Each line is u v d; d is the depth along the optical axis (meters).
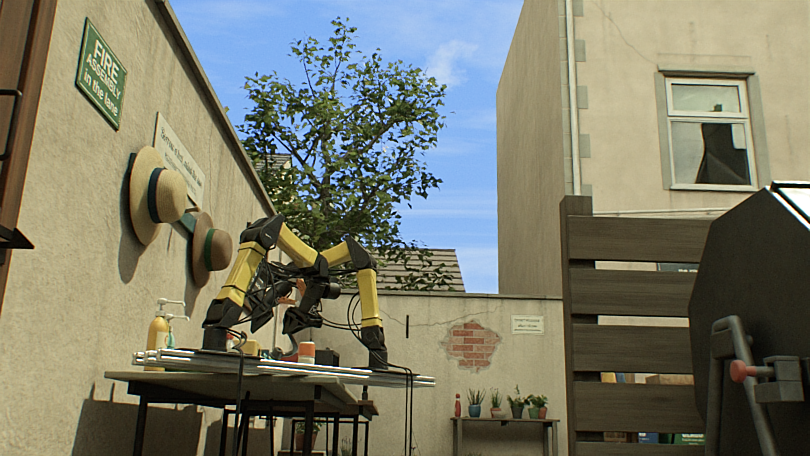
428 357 7.233
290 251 2.179
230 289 1.951
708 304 1.443
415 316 7.345
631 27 8.330
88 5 1.920
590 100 8.061
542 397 7.084
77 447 1.930
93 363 2.018
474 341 7.287
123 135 2.189
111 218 2.115
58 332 1.802
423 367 7.204
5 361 1.559
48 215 1.732
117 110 2.121
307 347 3.533
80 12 1.873
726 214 1.375
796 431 1.116
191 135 2.906
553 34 8.575
